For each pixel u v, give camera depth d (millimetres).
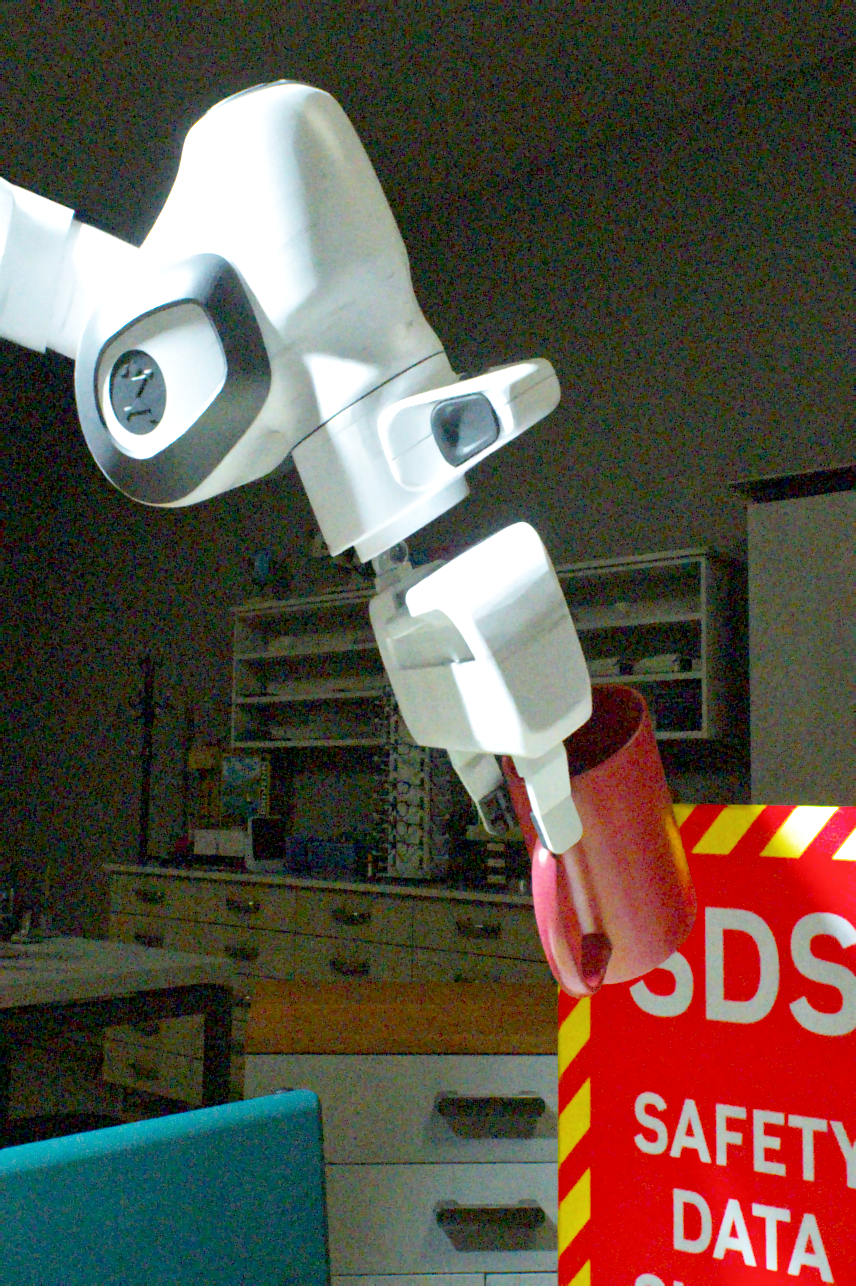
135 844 6350
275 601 5690
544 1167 1878
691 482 4477
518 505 4969
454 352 5261
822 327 4208
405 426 567
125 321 579
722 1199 749
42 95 4631
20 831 7030
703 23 4115
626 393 4689
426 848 4678
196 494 610
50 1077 6006
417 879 4681
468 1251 1852
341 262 568
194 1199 1130
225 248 578
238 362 572
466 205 5293
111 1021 2708
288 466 716
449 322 5295
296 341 576
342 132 583
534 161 5013
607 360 4758
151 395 583
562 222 4956
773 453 4282
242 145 568
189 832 5398
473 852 4425
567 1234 799
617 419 4704
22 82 4550
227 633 6038
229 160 571
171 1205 1111
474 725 586
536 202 5050
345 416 572
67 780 6782
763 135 4417
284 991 2311
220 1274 1136
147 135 4890
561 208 4966
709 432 4448
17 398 7202
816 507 3738
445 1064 1878
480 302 5194
